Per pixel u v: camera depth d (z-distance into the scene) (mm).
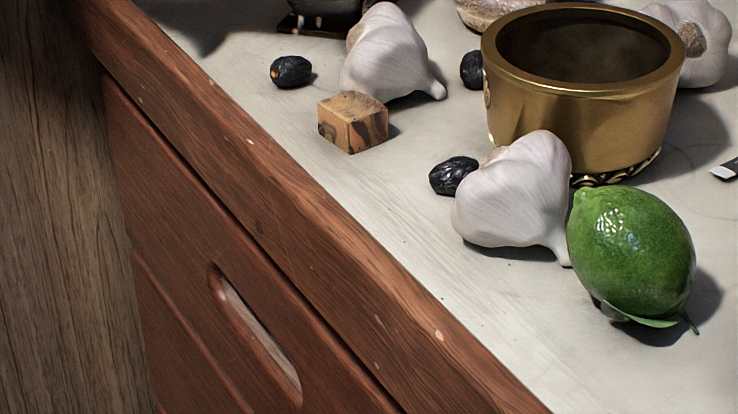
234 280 773
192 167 804
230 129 654
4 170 961
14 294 1021
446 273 595
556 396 520
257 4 869
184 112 714
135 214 957
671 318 563
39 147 967
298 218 599
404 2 868
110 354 1105
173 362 995
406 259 606
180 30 835
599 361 539
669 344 548
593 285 546
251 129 648
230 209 692
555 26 701
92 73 959
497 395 472
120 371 1121
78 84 957
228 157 667
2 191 969
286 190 603
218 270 822
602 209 540
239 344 807
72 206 1009
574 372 533
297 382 756
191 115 704
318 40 818
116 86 905
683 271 537
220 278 826
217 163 687
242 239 738
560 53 710
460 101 743
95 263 1048
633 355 542
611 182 654
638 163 657
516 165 580
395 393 556
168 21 848
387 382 560
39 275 1025
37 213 995
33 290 1029
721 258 602
